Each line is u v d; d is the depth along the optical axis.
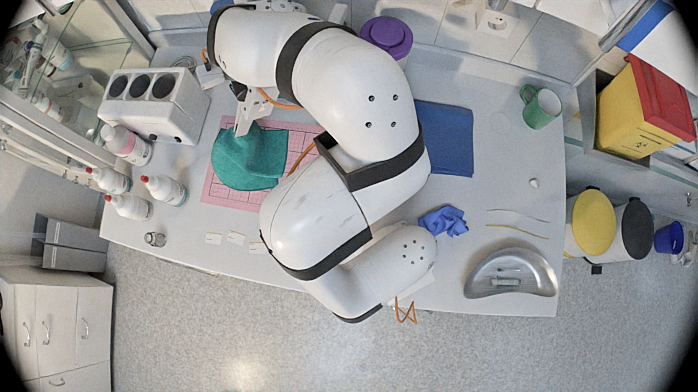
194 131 0.751
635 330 1.451
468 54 0.756
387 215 0.746
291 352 1.515
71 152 0.608
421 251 0.450
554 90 0.773
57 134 0.544
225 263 0.727
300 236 0.285
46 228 1.200
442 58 0.780
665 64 0.192
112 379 1.448
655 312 1.463
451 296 0.705
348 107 0.238
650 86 0.458
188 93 0.685
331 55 0.240
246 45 0.290
